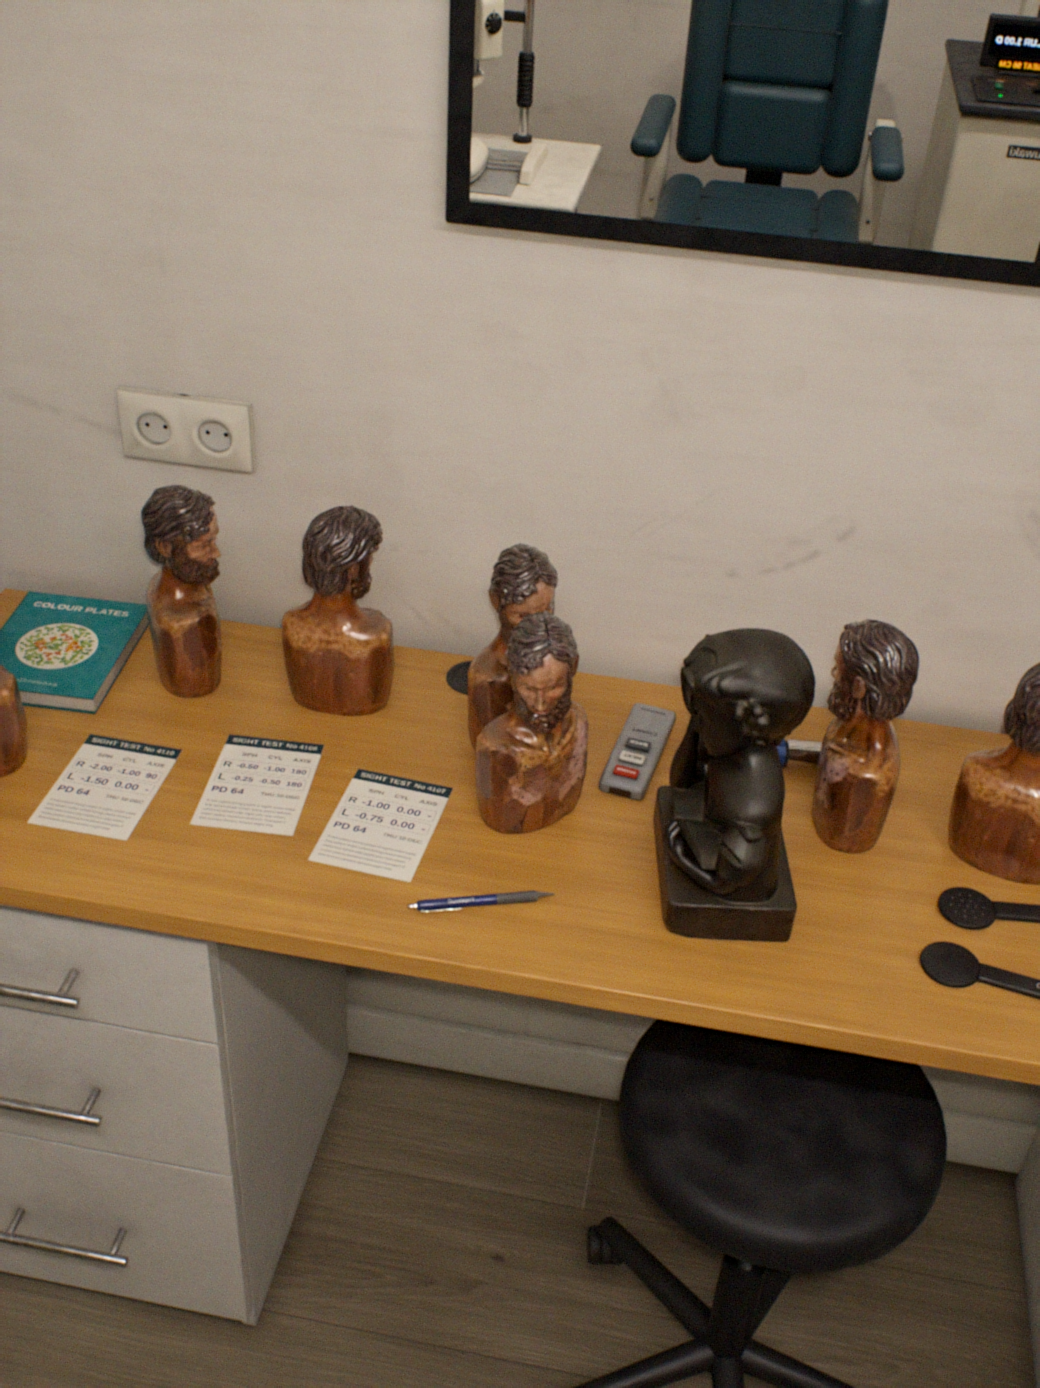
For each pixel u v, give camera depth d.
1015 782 1.415
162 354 1.606
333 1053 2.084
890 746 1.447
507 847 1.475
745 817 1.322
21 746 1.522
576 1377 1.824
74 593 1.821
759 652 1.296
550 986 1.340
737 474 1.561
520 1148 2.091
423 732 1.618
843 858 1.484
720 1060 1.524
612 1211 2.015
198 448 1.652
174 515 1.536
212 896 1.401
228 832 1.474
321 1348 1.839
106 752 1.564
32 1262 1.831
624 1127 1.475
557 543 1.651
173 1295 1.814
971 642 1.626
